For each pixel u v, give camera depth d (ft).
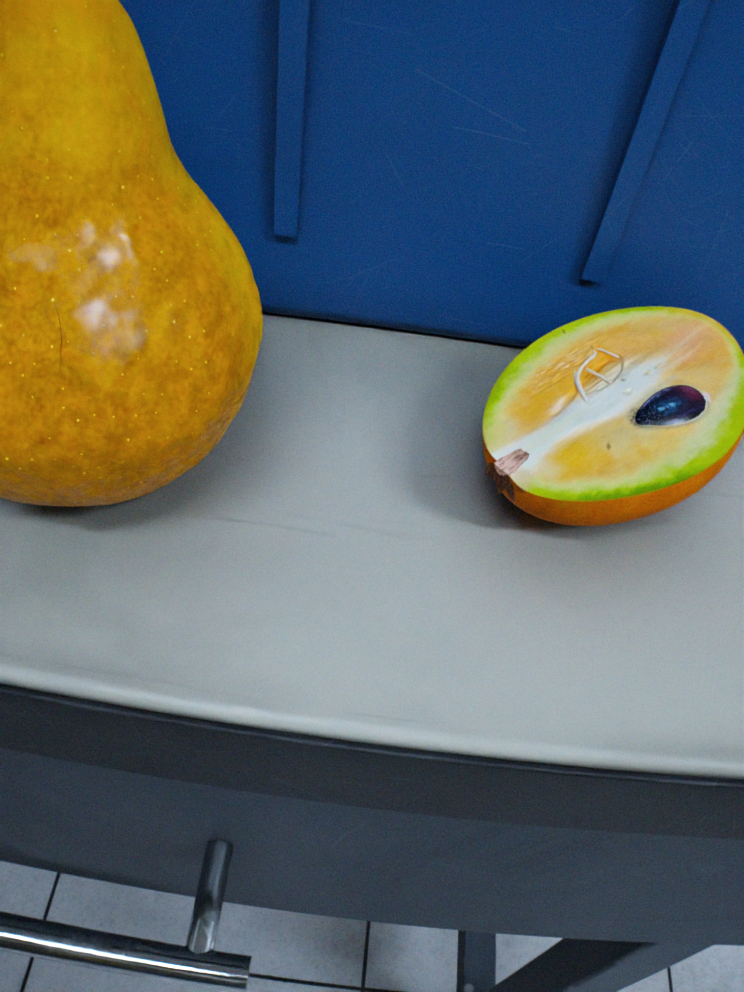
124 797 0.622
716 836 0.488
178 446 0.427
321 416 0.614
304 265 0.652
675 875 0.663
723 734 0.446
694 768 0.432
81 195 0.354
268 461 0.570
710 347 0.565
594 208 0.587
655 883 0.683
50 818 0.690
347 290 0.670
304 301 0.683
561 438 0.504
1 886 2.855
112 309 0.376
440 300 0.671
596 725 0.443
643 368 0.548
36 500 0.425
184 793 0.599
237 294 0.439
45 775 0.608
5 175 0.343
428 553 0.525
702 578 0.538
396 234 0.622
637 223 0.593
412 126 0.547
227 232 0.449
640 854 0.625
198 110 0.545
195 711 0.425
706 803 0.448
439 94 0.525
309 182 0.589
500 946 2.940
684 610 0.514
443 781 0.444
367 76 0.519
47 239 0.356
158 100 0.384
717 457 0.489
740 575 0.544
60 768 0.592
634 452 0.495
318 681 0.444
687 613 0.513
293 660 0.452
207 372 0.418
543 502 0.476
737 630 0.507
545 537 0.549
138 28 0.497
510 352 0.714
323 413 0.617
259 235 0.631
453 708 0.442
